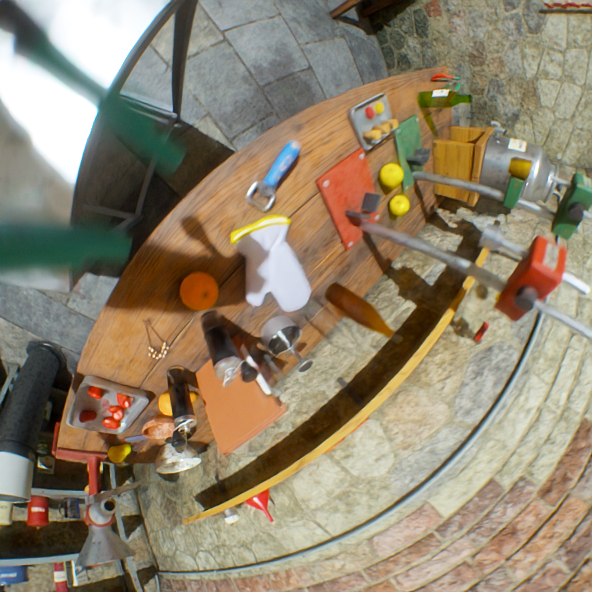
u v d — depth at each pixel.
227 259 0.337
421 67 0.632
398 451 0.415
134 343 0.295
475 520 0.167
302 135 0.272
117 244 0.060
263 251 0.342
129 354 0.297
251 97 0.664
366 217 0.405
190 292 0.267
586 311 0.206
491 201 0.610
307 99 0.803
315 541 0.323
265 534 0.383
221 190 0.261
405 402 0.485
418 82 0.286
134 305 0.265
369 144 0.350
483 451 0.283
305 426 0.592
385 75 0.855
